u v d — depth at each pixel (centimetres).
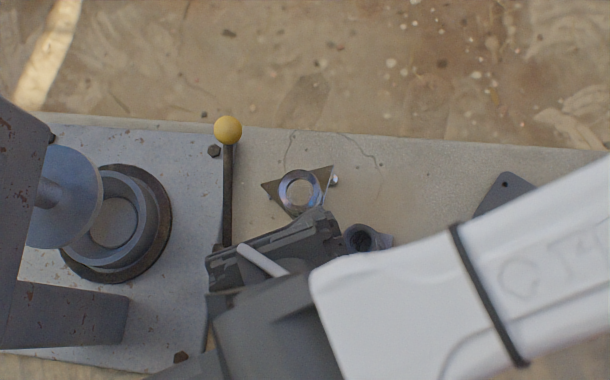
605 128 141.1
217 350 25.3
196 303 57.6
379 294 19.6
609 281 16.1
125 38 166.1
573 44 147.3
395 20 155.8
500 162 58.4
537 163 57.9
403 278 19.2
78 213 47.7
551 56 147.4
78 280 59.9
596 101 142.5
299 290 21.2
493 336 17.8
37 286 42.4
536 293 17.0
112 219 60.4
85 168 48.6
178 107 158.3
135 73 162.9
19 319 40.5
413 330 18.9
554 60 147.0
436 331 18.5
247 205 61.0
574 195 16.8
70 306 47.1
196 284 58.1
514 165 58.1
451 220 57.7
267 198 60.9
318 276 21.1
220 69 159.5
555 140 142.1
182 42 163.2
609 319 16.3
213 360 27.6
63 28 169.9
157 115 158.8
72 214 47.7
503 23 151.3
